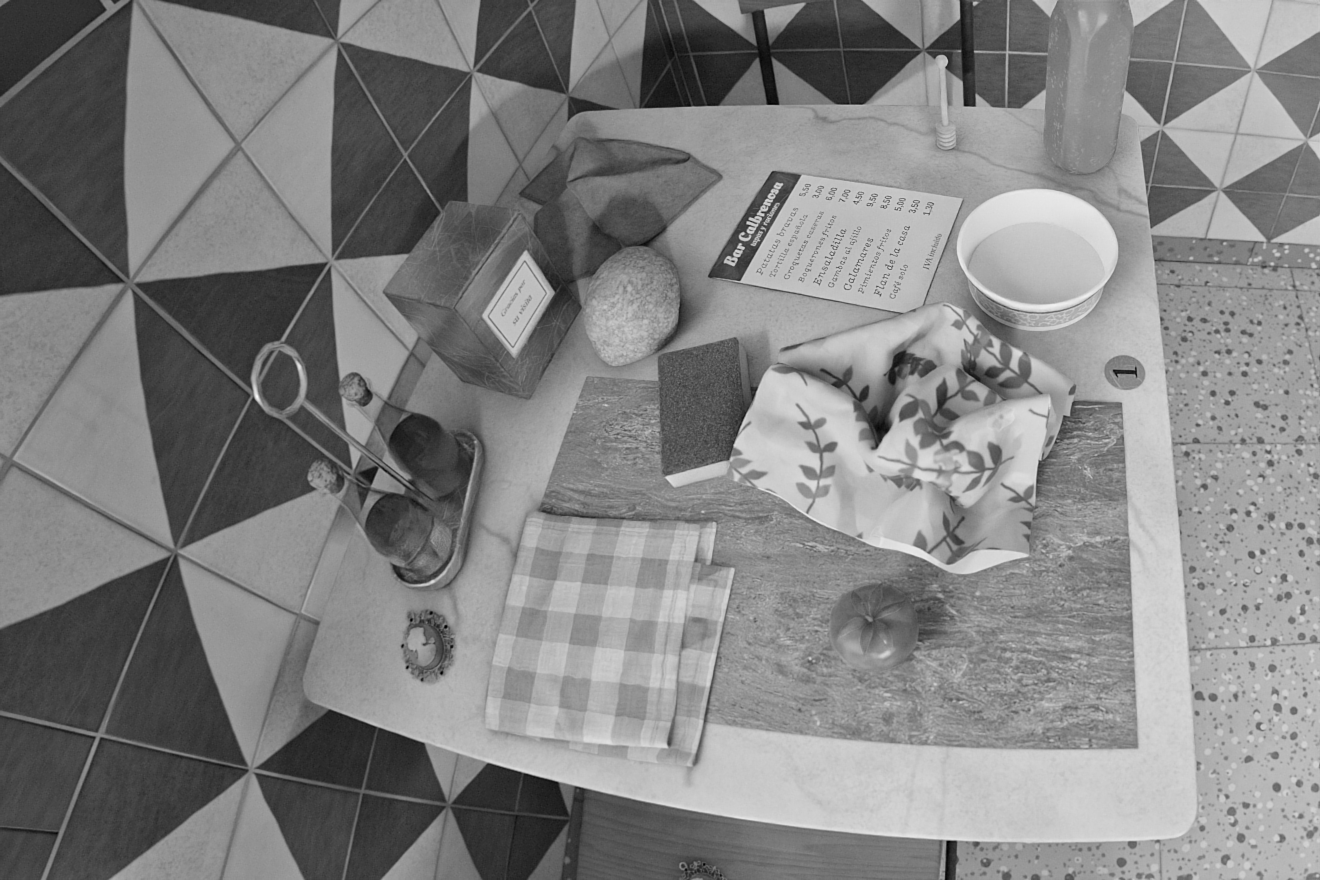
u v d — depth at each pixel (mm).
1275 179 1483
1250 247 1650
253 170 394
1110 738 425
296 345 454
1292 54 1240
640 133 749
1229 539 1283
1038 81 1295
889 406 552
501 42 722
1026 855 938
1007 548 466
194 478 338
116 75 256
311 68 443
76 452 240
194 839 269
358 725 476
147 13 271
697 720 403
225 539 362
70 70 222
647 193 679
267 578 401
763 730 408
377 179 548
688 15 1144
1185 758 420
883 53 1237
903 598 439
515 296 506
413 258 456
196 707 304
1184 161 1448
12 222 196
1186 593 1217
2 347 192
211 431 358
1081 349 611
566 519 473
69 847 180
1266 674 1133
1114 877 924
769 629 449
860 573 480
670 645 428
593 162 685
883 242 665
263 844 329
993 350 543
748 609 455
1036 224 686
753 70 1248
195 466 340
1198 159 1443
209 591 338
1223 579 1236
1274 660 1149
